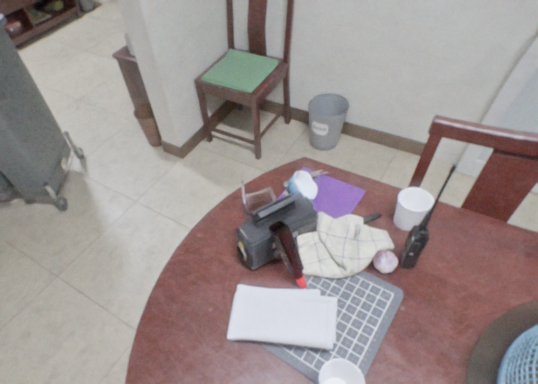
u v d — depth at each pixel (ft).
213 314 2.829
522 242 2.965
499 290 2.736
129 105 9.303
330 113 7.522
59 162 7.033
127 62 7.550
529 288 2.728
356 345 2.571
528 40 5.234
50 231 6.905
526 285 2.744
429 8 5.496
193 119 7.660
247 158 7.655
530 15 5.087
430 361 2.473
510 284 2.757
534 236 2.990
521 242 2.966
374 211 3.300
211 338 2.713
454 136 3.199
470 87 5.903
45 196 6.974
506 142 3.025
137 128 8.672
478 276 2.818
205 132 7.915
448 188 6.604
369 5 5.881
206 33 6.992
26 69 6.335
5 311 5.932
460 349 2.504
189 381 2.541
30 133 6.257
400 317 2.676
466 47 5.578
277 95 8.132
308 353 2.567
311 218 2.884
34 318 5.800
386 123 7.128
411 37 5.863
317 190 3.524
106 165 7.940
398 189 3.433
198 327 2.776
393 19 5.830
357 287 2.842
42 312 5.852
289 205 2.855
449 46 5.676
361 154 7.376
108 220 6.939
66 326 5.658
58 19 12.263
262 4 6.561
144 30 5.848
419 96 6.423
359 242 2.909
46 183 6.599
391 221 3.214
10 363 5.388
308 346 2.597
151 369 2.619
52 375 5.212
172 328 2.793
